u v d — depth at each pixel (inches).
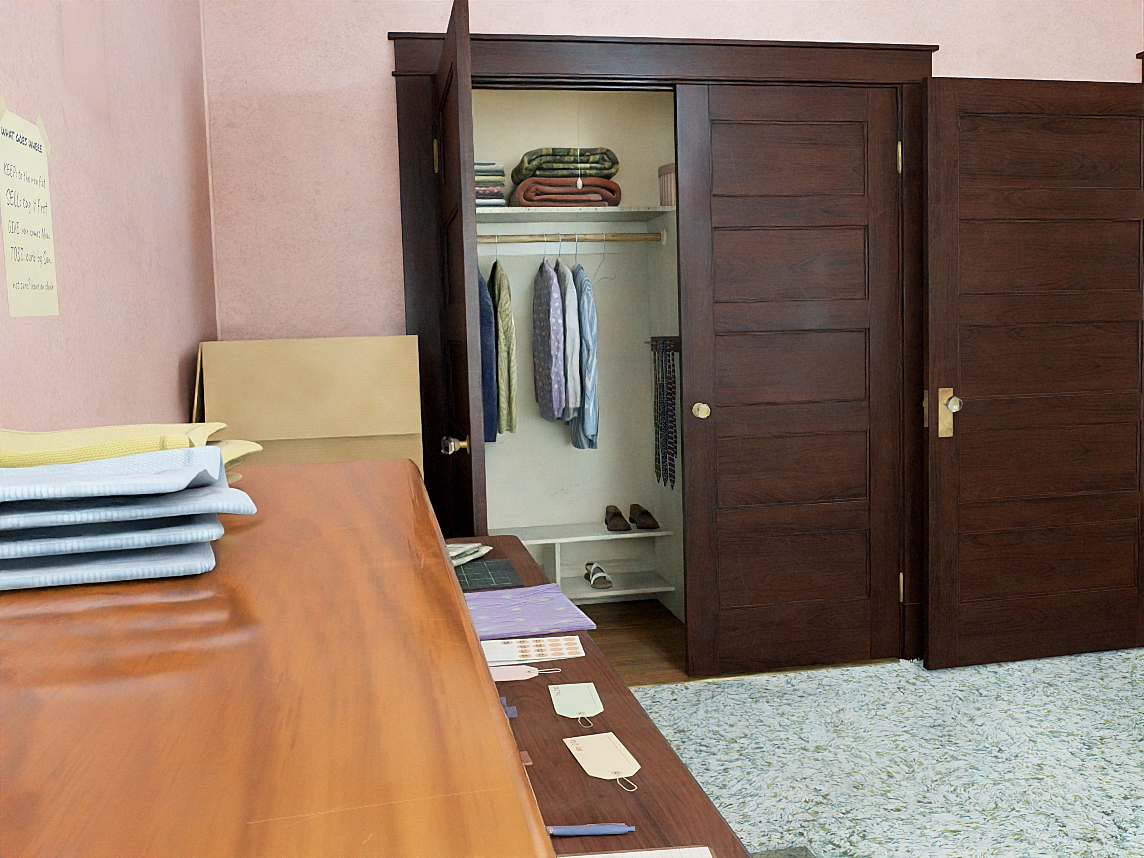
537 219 171.07
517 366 177.14
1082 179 138.99
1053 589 143.00
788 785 107.84
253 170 125.00
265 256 126.04
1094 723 120.73
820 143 138.28
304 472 17.02
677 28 133.06
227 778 5.07
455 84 99.39
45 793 4.95
